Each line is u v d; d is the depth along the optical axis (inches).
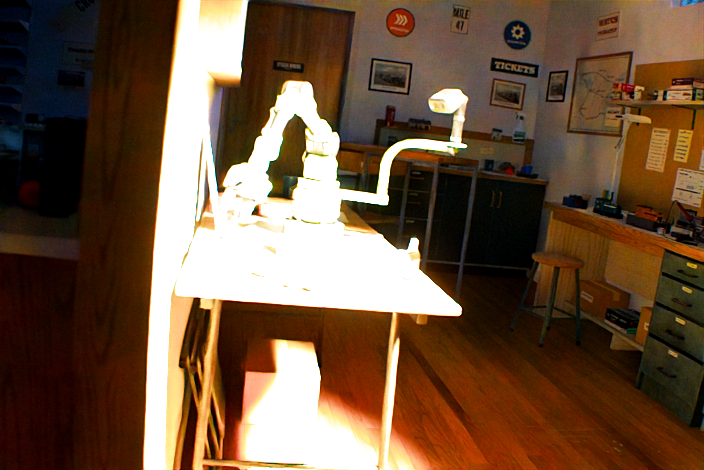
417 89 226.09
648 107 160.97
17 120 207.19
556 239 173.39
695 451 98.93
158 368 48.54
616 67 181.97
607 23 187.90
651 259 156.43
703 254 108.30
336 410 103.75
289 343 107.98
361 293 57.90
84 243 37.58
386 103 225.28
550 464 92.15
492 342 148.75
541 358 140.77
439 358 134.12
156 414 49.15
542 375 130.05
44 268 39.93
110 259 37.97
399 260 66.58
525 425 105.25
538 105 232.63
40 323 40.43
